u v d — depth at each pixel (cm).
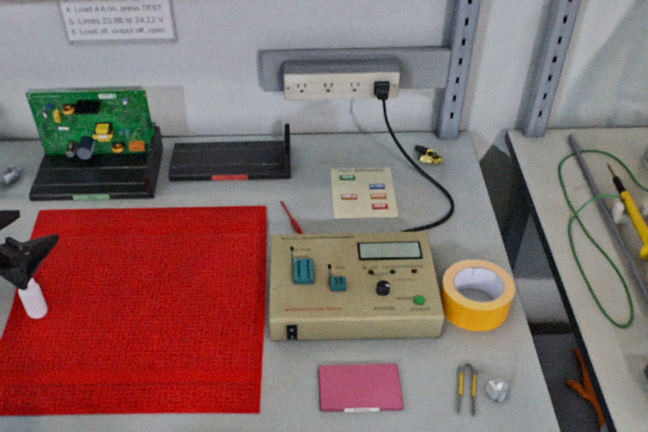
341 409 106.2
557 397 179.6
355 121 155.3
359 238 124.6
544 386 109.1
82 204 140.4
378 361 112.9
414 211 137.1
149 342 116.1
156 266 127.9
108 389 109.9
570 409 177.1
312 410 107.0
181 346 115.4
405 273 118.6
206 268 127.3
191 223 135.5
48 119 143.3
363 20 138.9
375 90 136.9
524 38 141.8
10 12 137.1
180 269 127.2
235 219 136.0
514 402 107.2
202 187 143.3
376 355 113.7
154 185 142.1
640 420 104.7
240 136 154.9
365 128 156.6
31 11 137.0
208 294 123.1
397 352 114.1
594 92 150.7
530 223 176.8
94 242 132.4
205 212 137.5
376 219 135.7
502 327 117.1
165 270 127.1
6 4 136.0
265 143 150.6
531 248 182.8
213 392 109.1
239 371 111.8
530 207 140.0
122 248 131.2
